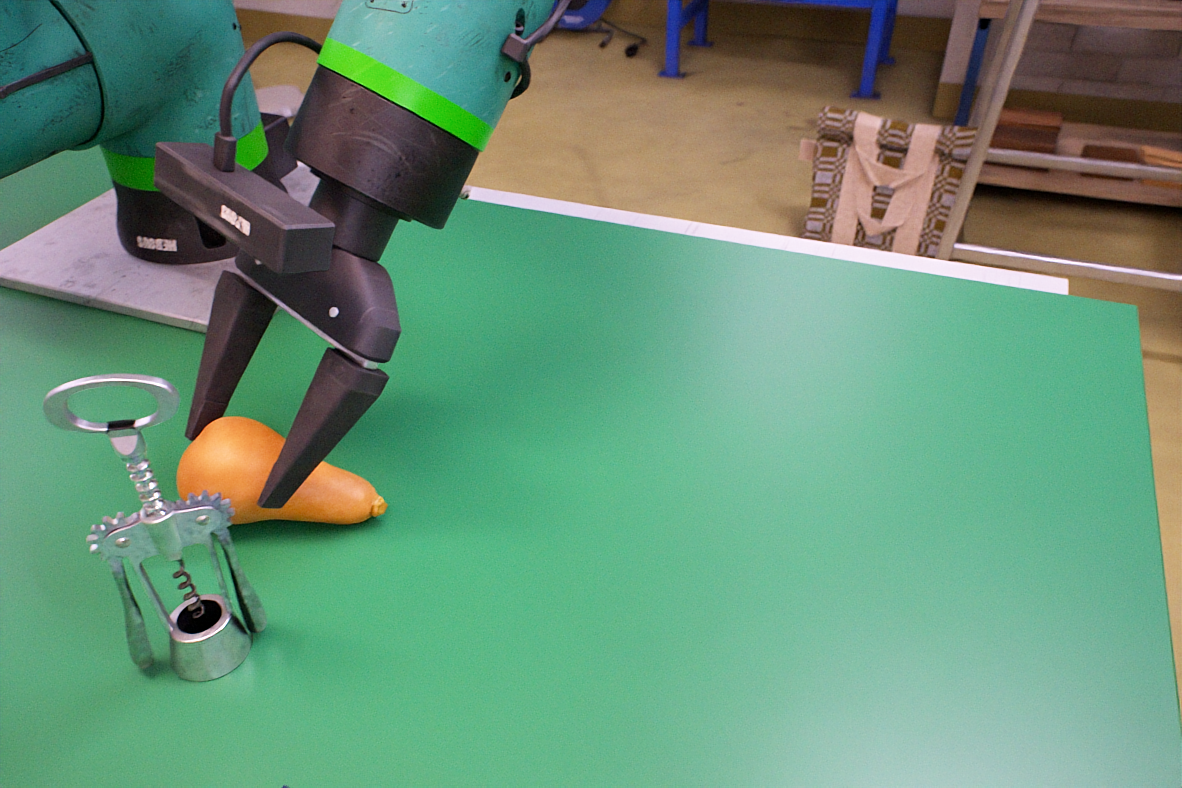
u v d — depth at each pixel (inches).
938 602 21.48
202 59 30.35
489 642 20.85
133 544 18.40
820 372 28.40
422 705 19.64
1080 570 22.15
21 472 25.66
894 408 26.97
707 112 120.99
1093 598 21.50
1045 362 28.54
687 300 31.74
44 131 26.54
